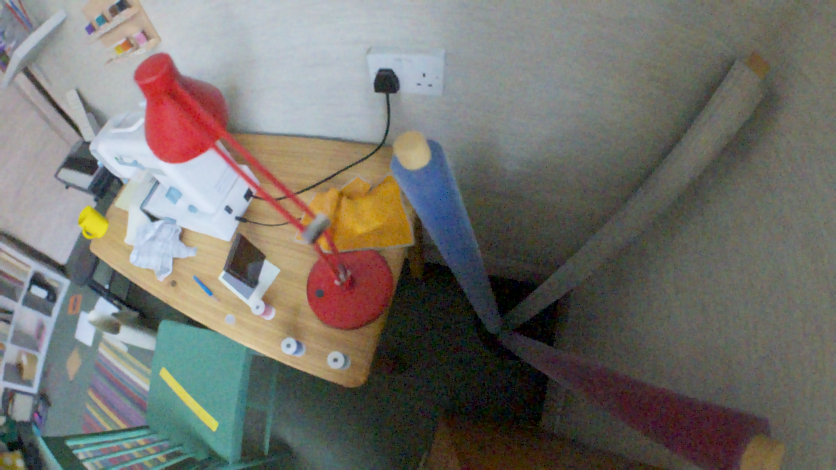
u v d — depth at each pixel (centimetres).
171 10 45.5
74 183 83.7
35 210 121.8
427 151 35.0
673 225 52.6
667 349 45.3
